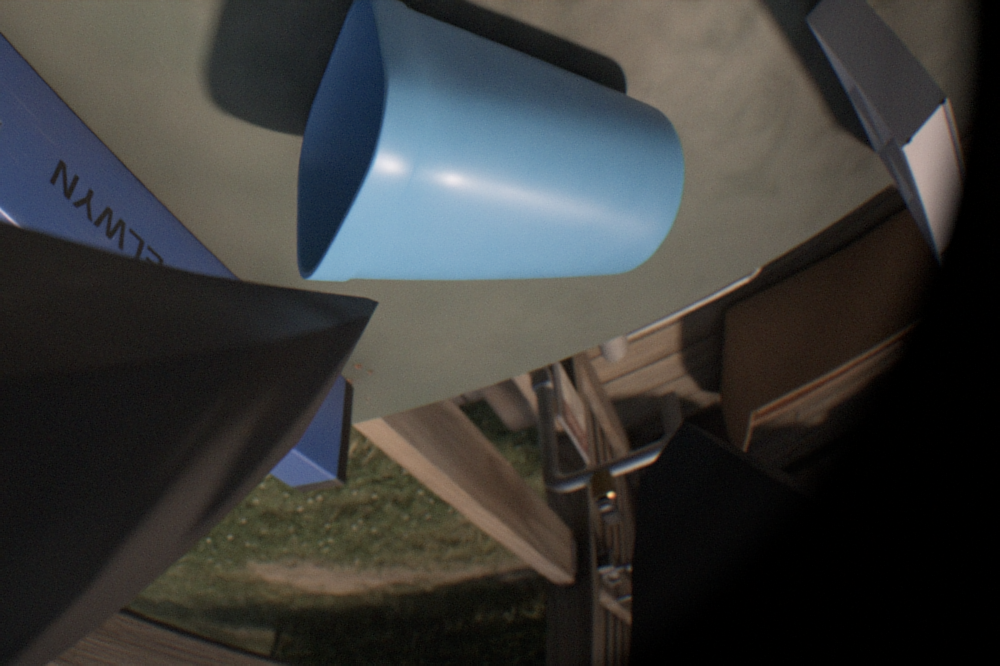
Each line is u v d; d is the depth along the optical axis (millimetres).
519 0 184
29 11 218
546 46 189
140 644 166
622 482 1180
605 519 529
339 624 4309
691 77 182
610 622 712
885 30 126
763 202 197
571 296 236
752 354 1029
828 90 170
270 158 228
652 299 230
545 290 236
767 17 166
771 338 1021
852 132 174
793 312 1022
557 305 239
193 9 206
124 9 211
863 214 985
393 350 268
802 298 1026
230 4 203
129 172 241
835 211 191
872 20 133
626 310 235
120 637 163
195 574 3918
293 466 238
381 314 257
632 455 535
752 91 178
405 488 2668
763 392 938
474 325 252
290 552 3419
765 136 184
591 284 231
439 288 244
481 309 247
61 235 201
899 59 118
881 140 144
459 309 249
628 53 183
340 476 242
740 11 168
